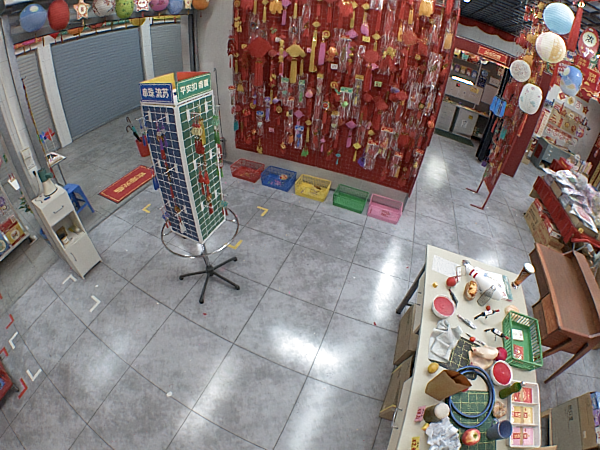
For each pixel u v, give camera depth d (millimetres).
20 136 1310
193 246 2558
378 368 1726
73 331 1643
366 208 3234
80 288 1982
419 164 2662
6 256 2055
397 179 2996
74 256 1907
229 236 2706
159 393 1446
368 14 1954
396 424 957
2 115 1077
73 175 3536
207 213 1712
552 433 981
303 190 3261
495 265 2572
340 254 2613
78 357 1487
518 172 4904
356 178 3222
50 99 3737
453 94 5953
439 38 1862
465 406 856
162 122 1227
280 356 1783
